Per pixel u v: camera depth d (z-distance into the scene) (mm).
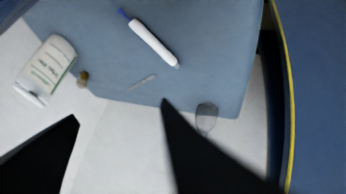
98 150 593
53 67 263
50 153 55
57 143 61
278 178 247
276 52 506
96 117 670
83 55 332
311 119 200
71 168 527
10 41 238
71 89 515
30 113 350
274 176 252
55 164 57
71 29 252
